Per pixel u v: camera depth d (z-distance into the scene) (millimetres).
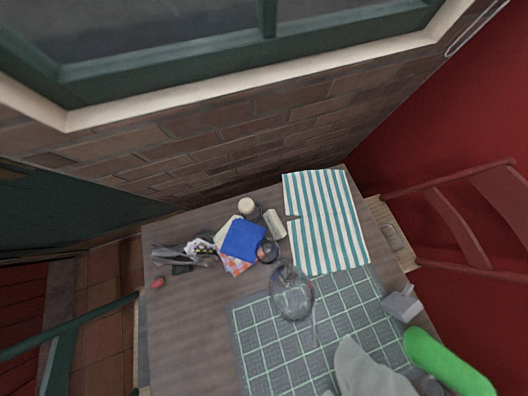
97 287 1011
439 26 367
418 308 314
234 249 387
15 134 257
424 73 486
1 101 215
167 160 454
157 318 353
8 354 321
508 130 396
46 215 543
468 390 243
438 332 793
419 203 675
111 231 898
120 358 895
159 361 329
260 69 343
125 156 384
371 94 491
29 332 784
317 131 596
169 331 346
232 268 378
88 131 294
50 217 564
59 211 547
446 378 268
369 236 418
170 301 364
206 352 334
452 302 675
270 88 342
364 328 348
